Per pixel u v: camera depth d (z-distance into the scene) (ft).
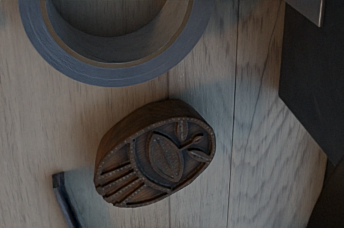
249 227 1.483
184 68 1.213
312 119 1.091
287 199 1.464
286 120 1.338
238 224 1.469
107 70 1.017
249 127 1.324
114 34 1.142
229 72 1.241
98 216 1.358
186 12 0.995
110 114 1.229
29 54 1.122
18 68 1.131
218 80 1.245
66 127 1.221
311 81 1.077
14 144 1.214
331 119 1.004
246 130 1.326
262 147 1.361
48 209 1.317
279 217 1.490
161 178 1.209
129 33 1.147
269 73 1.264
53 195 1.300
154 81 1.213
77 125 1.225
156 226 1.412
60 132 1.224
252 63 1.243
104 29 1.132
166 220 1.409
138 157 1.170
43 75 1.151
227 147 1.338
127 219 1.381
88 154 1.266
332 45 0.968
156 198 1.220
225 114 1.292
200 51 1.202
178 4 1.047
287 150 1.383
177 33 1.011
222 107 1.281
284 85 1.224
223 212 1.436
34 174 1.262
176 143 1.173
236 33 1.199
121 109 1.229
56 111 1.197
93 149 1.263
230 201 1.423
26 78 1.146
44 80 1.157
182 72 1.217
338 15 0.931
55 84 1.167
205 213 1.425
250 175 1.396
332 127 1.003
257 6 1.178
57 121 1.209
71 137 1.236
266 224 1.492
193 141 1.166
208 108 1.275
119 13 1.122
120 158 1.162
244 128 1.322
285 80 1.215
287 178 1.428
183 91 1.240
